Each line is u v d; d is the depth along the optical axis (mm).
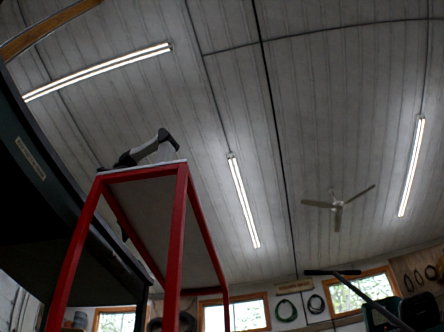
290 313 6179
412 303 2271
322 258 6494
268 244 5996
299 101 3913
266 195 5039
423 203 5445
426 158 4655
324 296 6274
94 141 4176
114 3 2947
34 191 980
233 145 4345
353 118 4111
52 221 976
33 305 6214
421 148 4521
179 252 659
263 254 6230
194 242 1181
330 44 3399
